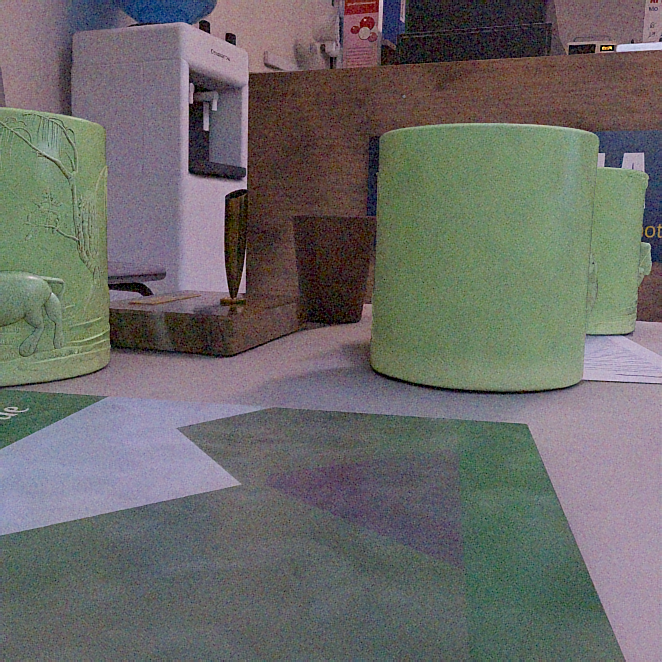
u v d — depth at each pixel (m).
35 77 1.759
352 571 0.163
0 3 1.650
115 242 1.818
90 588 0.152
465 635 0.139
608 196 0.578
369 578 0.160
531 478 0.229
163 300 0.523
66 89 1.854
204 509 0.196
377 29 2.038
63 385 0.366
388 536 0.182
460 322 0.370
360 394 0.365
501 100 1.851
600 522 0.211
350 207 2.037
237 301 0.524
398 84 1.947
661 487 0.242
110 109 1.780
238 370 0.416
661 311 1.765
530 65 1.816
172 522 0.187
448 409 0.339
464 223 0.364
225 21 2.497
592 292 0.515
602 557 0.188
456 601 0.151
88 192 0.380
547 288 0.370
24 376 0.361
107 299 0.410
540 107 1.818
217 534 0.181
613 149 1.758
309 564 0.166
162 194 1.750
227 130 1.979
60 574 0.158
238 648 0.132
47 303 0.363
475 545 0.179
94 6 1.921
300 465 0.235
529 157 0.358
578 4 3.979
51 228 0.363
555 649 0.135
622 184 0.580
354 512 0.197
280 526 0.187
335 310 0.626
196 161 1.748
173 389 0.364
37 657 0.128
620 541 0.198
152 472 0.224
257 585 0.156
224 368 0.421
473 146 0.359
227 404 0.311
